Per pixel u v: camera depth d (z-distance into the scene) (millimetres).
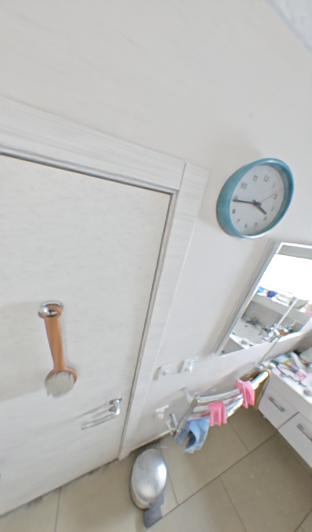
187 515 802
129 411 695
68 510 777
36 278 287
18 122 183
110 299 371
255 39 234
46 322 309
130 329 448
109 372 511
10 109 176
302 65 275
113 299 374
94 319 382
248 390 779
